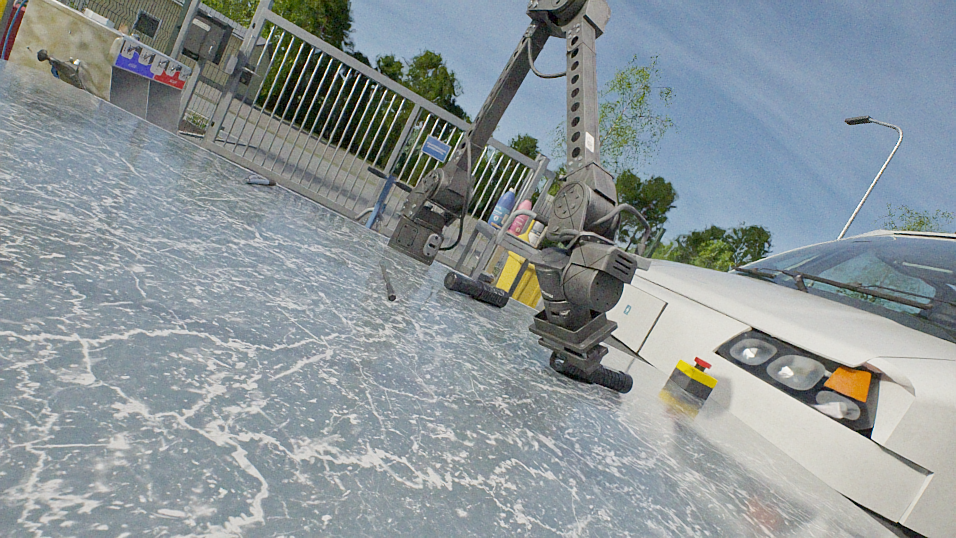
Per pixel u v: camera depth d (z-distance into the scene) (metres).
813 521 0.558
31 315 0.223
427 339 0.487
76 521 0.145
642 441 0.522
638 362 1.115
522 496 0.288
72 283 0.265
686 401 0.925
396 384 0.349
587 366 0.581
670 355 1.408
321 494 0.206
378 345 0.404
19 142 0.440
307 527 0.186
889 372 1.015
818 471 1.007
